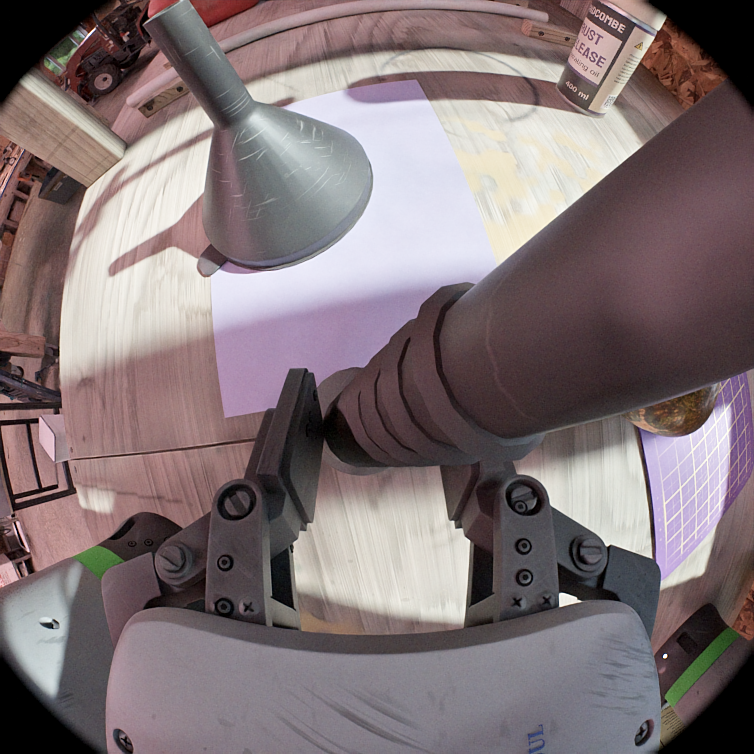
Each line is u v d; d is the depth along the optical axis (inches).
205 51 2.27
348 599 7.37
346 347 7.50
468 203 7.30
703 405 3.63
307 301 7.63
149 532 7.00
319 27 8.24
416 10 7.78
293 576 2.53
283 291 7.70
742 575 4.98
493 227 7.26
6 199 22.37
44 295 58.96
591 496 6.80
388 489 7.36
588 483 6.83
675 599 5.96
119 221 8.67
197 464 7.89
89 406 8.51
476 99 7.37
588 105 6.34
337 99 7.80
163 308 8.16
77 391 8.64
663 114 6.29
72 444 8.66
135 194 8.64
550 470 6.97
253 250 6.95
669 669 4.14
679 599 5.91
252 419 7.73
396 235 7.46
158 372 8.11
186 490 7.92
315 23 8.30
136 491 8.16
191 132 8.48
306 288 7.64
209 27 9.56
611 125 6.79
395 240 7.46
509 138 7.24
